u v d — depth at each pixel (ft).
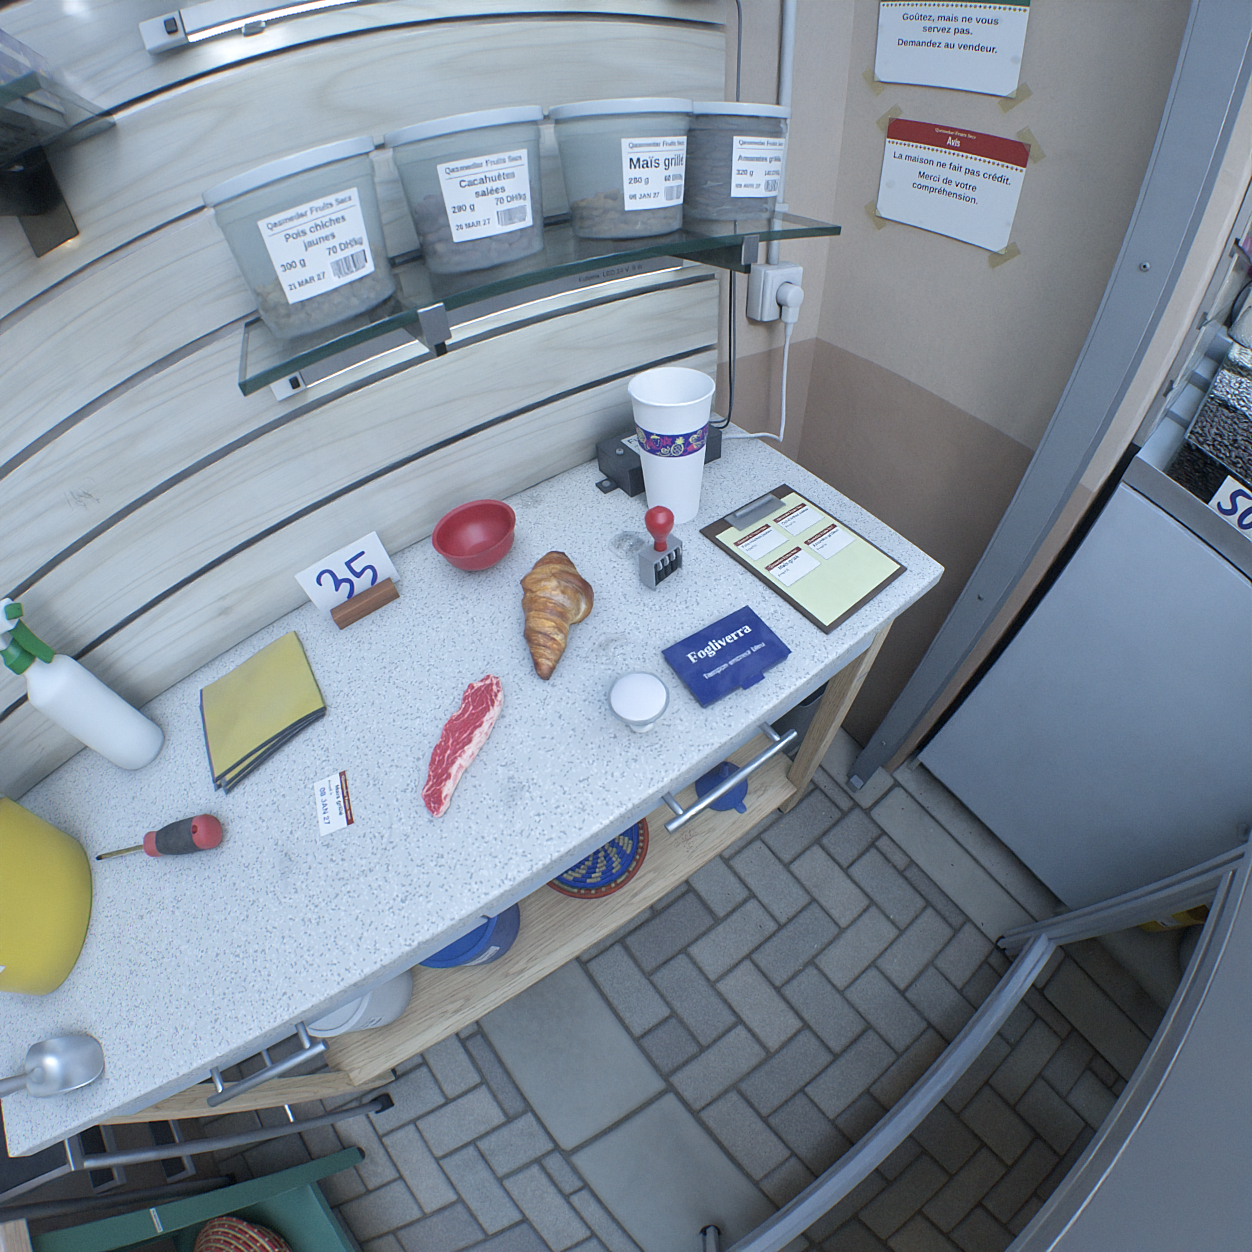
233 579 1.533
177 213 0.764
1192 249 1.053
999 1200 2.103
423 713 1.524
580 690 1.579
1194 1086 0.805
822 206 2.107
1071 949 3.246
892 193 1.859
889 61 1.420
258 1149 2.199
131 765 1.297
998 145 1.369
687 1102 2.823
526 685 1.590
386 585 1.773
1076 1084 2.564
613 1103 2.809
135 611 1.330
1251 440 1.477
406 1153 2.432
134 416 0.999
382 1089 2.715
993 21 1.016
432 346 1.003
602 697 1.564
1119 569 2.014
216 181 0.780
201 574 1.459
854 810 4.168
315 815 1.301
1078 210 1.307
